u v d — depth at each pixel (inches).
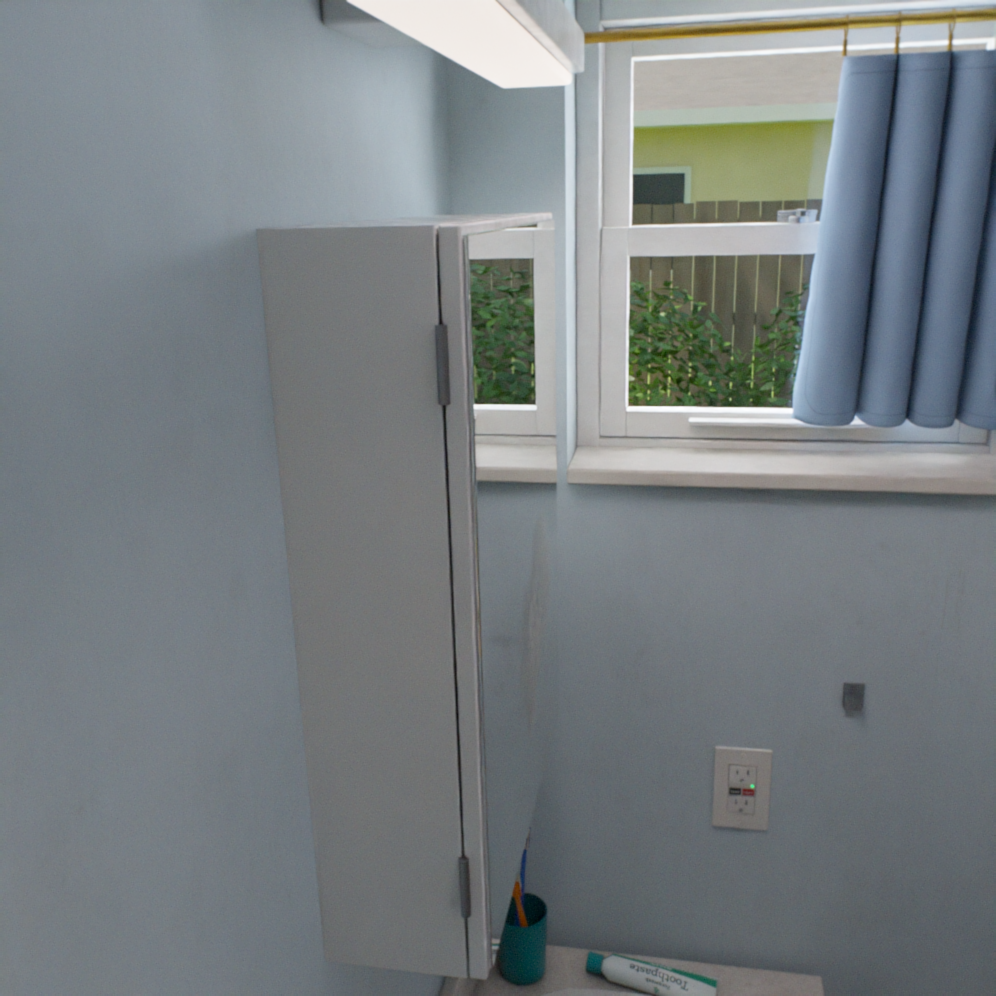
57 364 16.83
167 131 20.10
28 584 16.26
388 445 25.30
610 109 46.40
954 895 48.85
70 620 17.40
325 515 26.21
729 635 47.11
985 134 39.67
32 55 15.96
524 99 41.86
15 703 16.03
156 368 19.96
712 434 48.60
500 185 43.07
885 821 48.39
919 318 44.14
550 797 51.58
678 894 51.82
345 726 28.02
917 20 39.91
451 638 26.57
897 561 44.58
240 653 24.16
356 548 26.32
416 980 41.81
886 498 43.85
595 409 48.96
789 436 47.93
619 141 46.73
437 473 25.27
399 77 35.59
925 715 46.43
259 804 25.53
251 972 25.35
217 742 23.10
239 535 23.91
